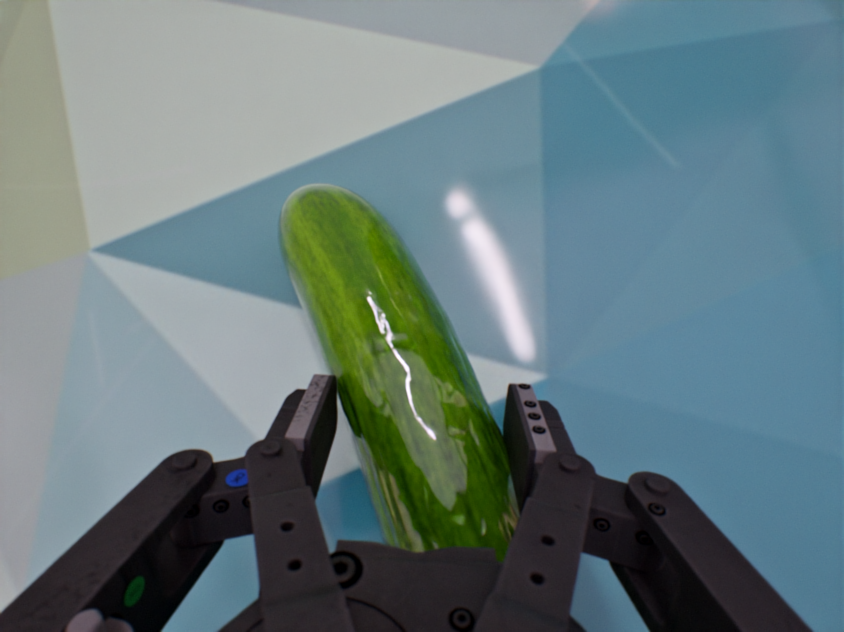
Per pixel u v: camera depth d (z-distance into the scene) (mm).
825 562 170
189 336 221
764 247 200
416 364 150
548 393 196
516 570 83
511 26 243
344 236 170
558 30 239
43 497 210
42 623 76
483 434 148
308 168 236
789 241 199
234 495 113
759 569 171
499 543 134
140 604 93
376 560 91
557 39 238
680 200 209
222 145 245
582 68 232
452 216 220
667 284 201
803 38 222
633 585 109
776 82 218
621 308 201
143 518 97
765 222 203
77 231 243
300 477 110
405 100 239
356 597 84
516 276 210
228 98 252
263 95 250
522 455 133
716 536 98
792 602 168
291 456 117
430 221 221
